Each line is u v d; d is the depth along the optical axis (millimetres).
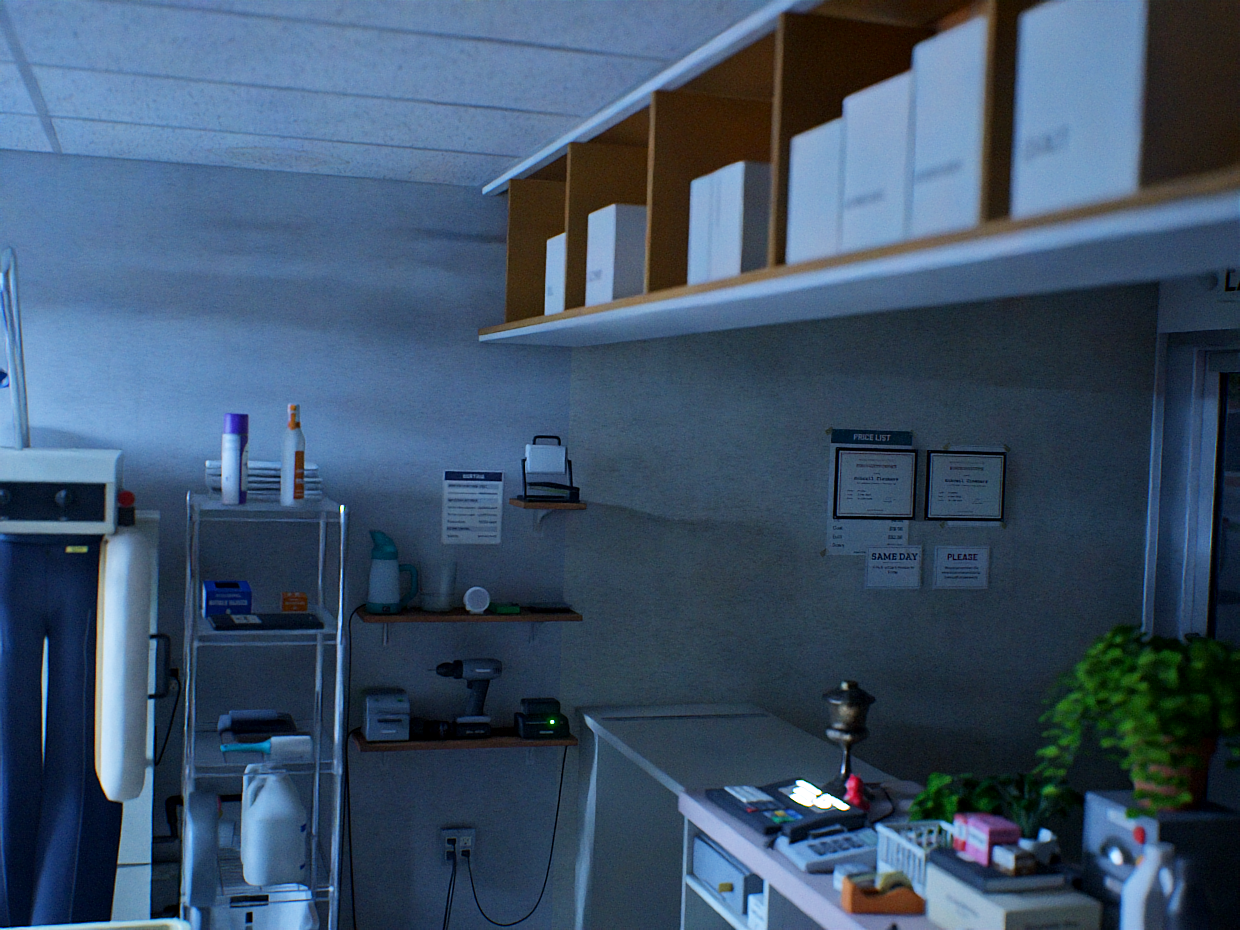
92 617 3851
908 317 5075
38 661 3841
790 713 5018
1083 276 2000
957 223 1902
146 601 3434
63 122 3774
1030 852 2748
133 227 4337
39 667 3849
